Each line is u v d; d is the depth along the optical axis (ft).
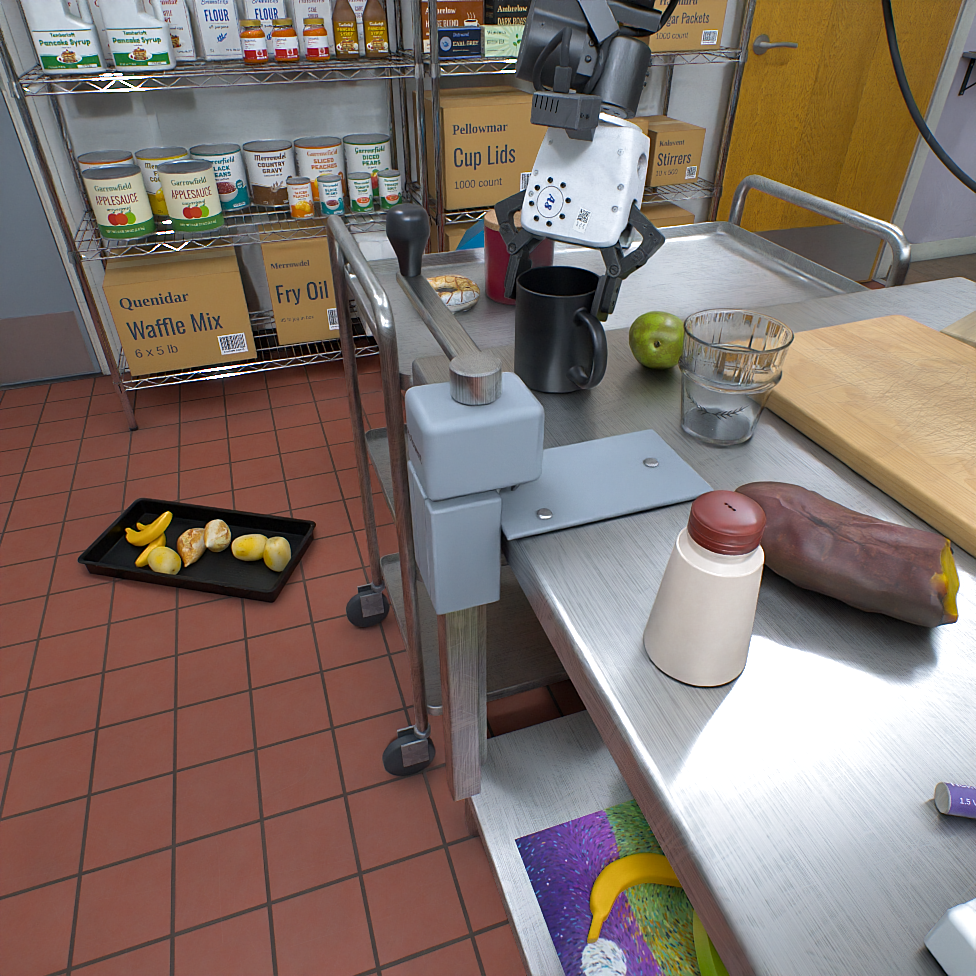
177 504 6.489
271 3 6.928
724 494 1.260
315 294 7.960
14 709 4.905
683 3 7.263
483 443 1.593
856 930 1.022
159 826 4.234
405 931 3.769
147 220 6.935
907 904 1.050
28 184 7.540
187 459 7.366
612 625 1.493
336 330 8.274
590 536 1.724
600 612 1.523
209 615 5.602
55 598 5.761
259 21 6.672
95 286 8.281
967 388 2.159
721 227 4.554
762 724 1.298
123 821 4.260
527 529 1.721
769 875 1.084
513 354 2.525
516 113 7.337
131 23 6.100
